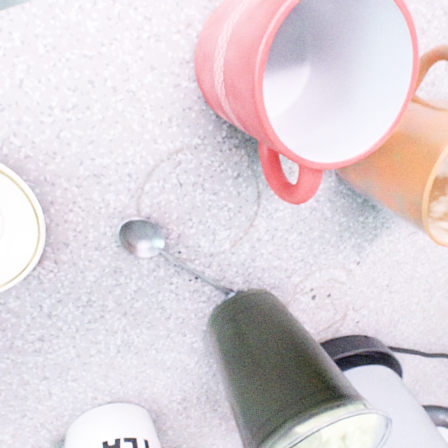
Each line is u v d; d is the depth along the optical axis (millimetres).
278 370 235
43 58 198
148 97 225
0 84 196
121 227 246
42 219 219
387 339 413
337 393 218
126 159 236
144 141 235
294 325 274
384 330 404
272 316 277
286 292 330
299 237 309
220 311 299
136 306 286
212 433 383
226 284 305
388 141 226
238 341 267
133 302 283
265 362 243
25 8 186
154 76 221
